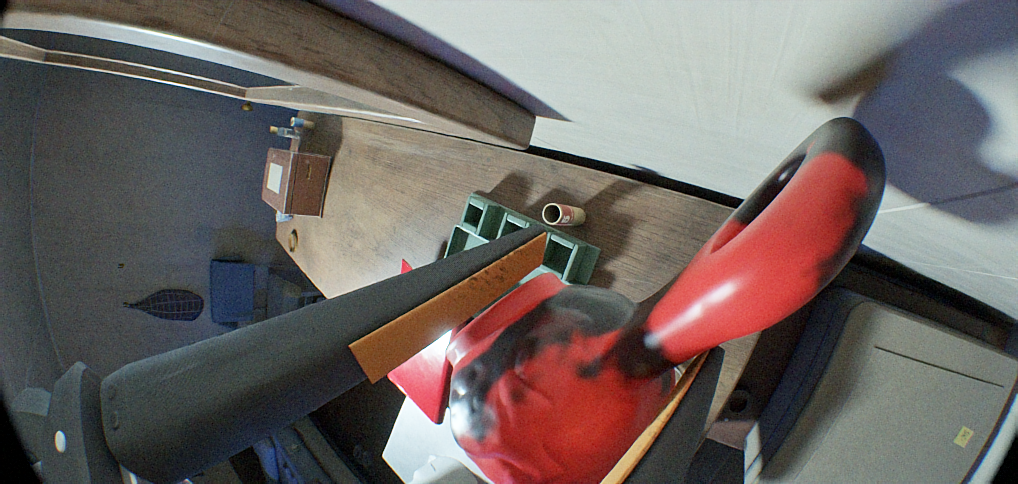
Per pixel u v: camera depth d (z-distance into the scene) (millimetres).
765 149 137
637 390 74
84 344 767
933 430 143
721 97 103
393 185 645
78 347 708
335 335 61
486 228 489
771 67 68
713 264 55
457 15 102
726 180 264
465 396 84
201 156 1532
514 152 498
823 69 55
